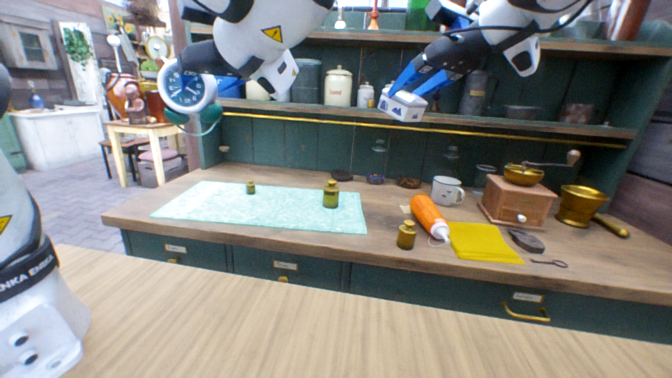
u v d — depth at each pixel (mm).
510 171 715
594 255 608
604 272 548
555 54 790
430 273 597
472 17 458
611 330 579
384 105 585
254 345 353
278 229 632
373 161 1043
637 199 809
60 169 3349
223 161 1141
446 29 775
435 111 862
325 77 962
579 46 707
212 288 446
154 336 356
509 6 345
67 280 440
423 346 367
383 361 343
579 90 857
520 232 675
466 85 833
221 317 392
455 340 379
